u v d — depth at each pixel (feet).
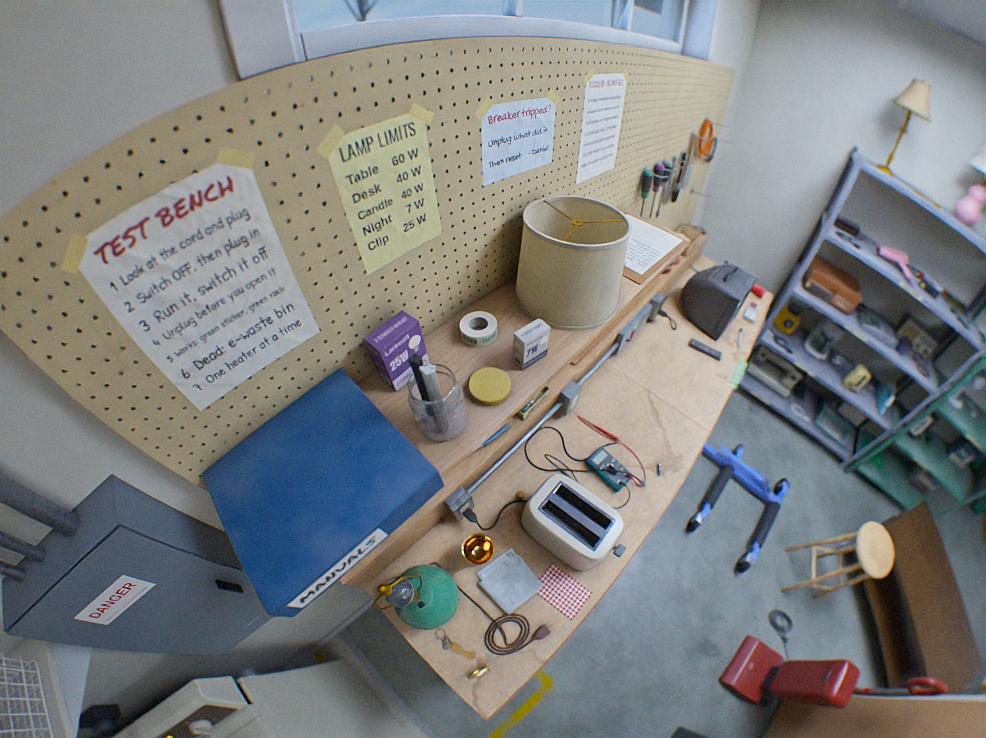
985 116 1.624
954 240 3.058
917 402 4.852
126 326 0.885
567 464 3.696
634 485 3.499
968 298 3.183
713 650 4.225
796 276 5.109
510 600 2.776
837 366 5.812
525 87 1.638
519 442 3.554
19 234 0.447
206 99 0.731
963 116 1.942
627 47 1.964
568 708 3.901
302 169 1.132
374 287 1.743
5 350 0.551
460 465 3.141
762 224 6.195
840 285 4.734
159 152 0.713
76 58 0.378
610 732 3.567
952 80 1.784
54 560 0.752
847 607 4.092
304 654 4.117
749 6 3.180
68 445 0.873
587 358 3.933
